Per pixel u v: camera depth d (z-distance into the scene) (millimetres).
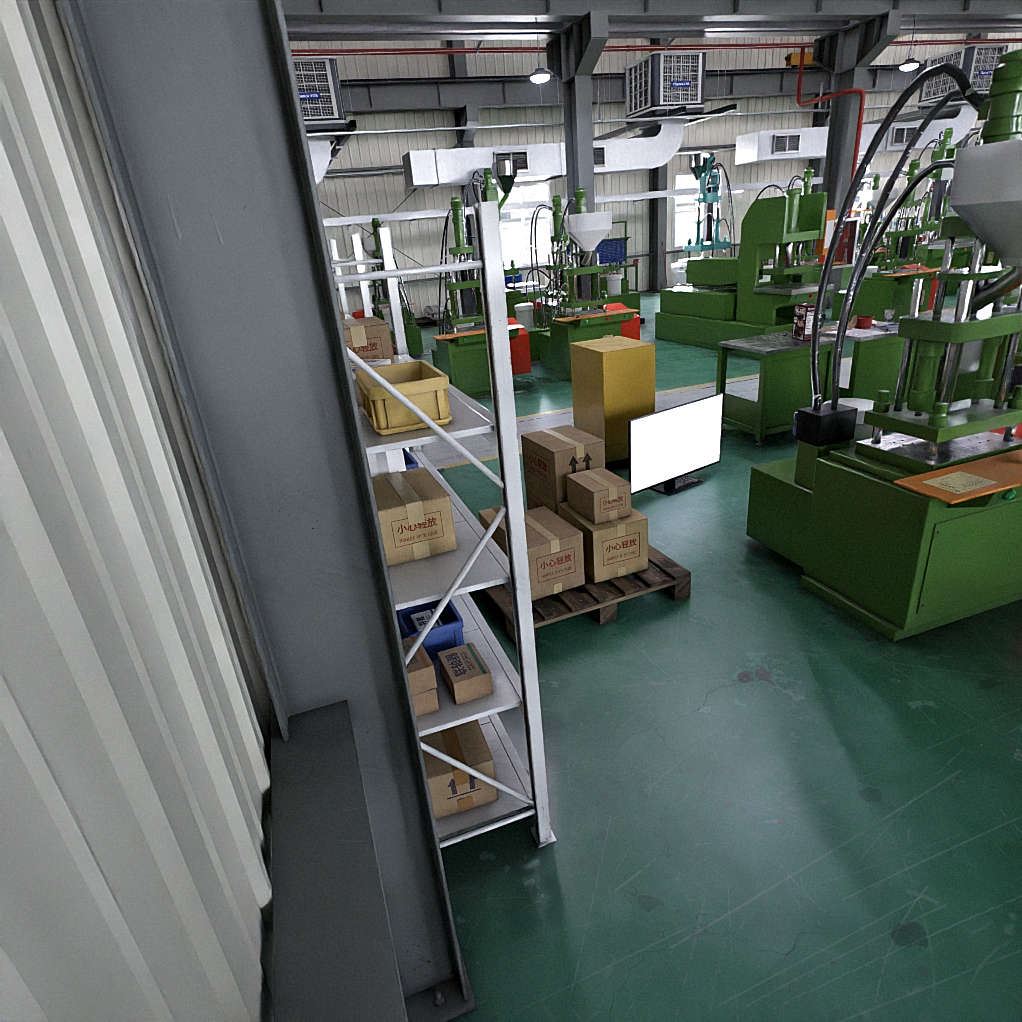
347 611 1239
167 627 724
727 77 15894
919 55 18083
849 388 5474
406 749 1407
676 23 9871
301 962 834
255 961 812
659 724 2559
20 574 435
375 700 1334
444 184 11167
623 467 5278
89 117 891
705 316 9559
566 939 1821
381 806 1442
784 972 1695
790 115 17466
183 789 682
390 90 13626
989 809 2085
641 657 2961
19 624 419
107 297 783
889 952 1718
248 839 869
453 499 2315
